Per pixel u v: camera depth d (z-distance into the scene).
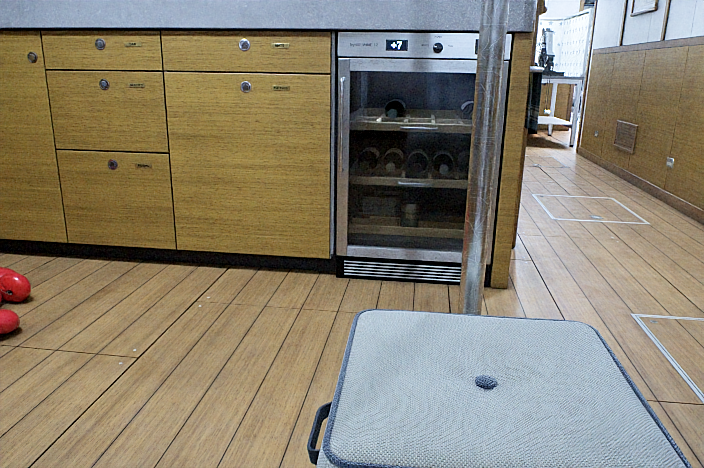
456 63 1.731
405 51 1.741
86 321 1.621
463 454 0.502
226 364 1.404
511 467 0.491
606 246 2.419
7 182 2.053
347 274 1.990
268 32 1.778
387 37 1.736
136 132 1.932
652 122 3.512
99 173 1.994
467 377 0.655
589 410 0.567
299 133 1.858
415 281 1.967
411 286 1.933
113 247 2.150
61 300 1.761
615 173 4.126
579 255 2.293
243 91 1.840
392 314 0.782
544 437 0.527
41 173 2.024
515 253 2.304
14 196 2.066
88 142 1.966
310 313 1.706
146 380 1.324
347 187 1.891
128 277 1.965
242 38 1.794
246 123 1.872
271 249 1.991
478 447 0.510
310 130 1.851
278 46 1.785
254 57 1.806
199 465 1.045
